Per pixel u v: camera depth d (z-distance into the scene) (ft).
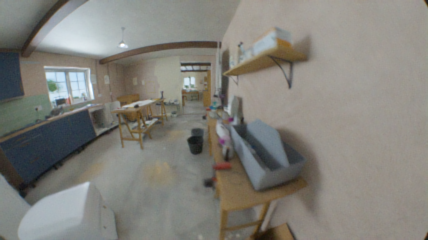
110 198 2.145
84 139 4.169
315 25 0.655
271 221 1.514
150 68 10.293
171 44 6.541
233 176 1.263
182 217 2.192
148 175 3.606
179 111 12.511
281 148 1.080
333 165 0.659
